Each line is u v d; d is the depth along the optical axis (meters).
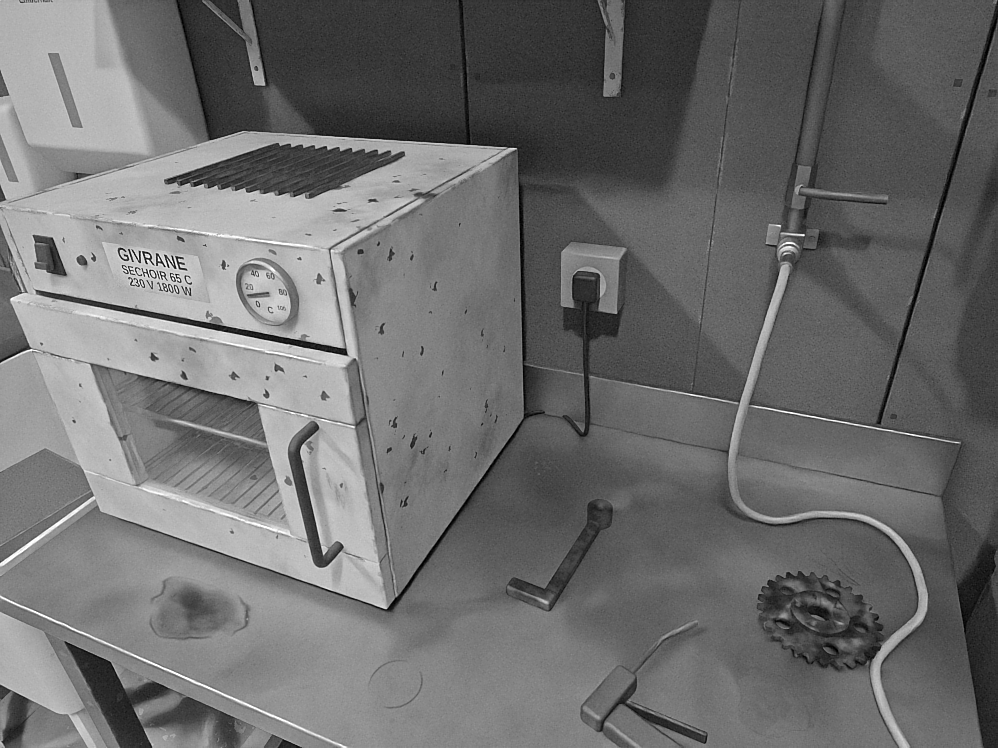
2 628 0.975
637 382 1.061
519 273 0.992
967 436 0.908
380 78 0.996
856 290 0.876
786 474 1.000
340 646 0.770
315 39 1.007
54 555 0.908
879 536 0.888
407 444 0.767
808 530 0.901
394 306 0.690
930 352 0.876
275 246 0.623
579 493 0.979
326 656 0.760
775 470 1.009
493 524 0.931
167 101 1.073
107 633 0.796
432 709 0.701
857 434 0.953
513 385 1.050
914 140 0.775
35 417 1.493
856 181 0.818
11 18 1.043
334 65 1.015
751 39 0.791
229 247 0.646
